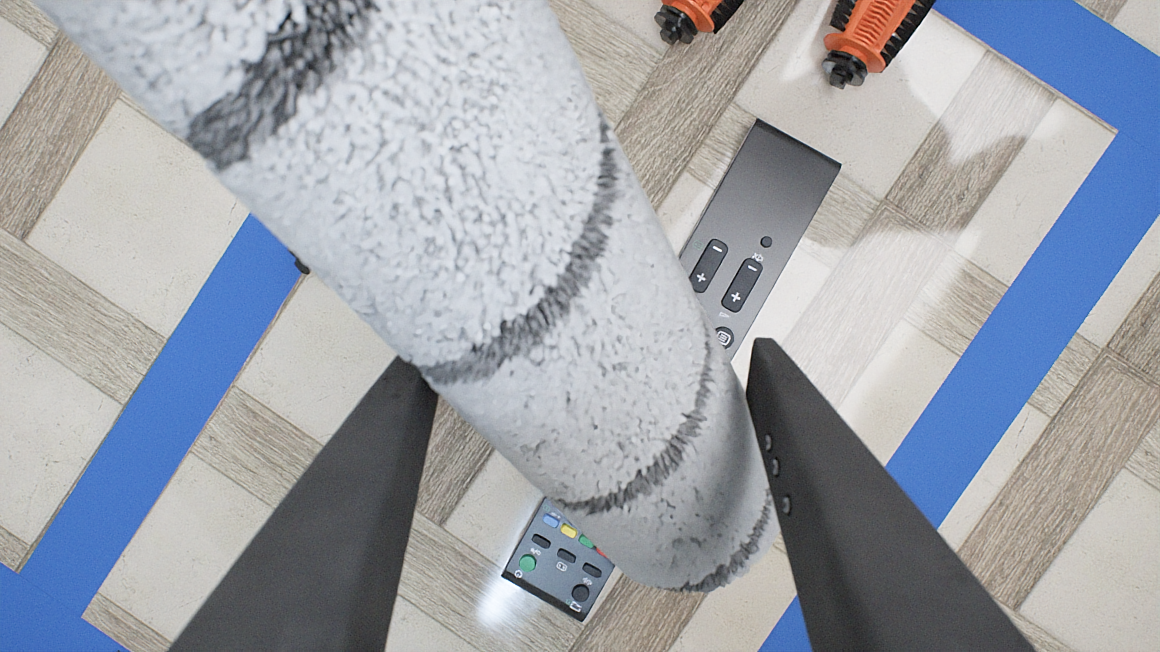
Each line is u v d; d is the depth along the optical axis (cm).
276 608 10.4
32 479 41.9
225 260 41.1
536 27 10.5
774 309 40.1
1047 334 39.7
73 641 42.0
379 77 9.0
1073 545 39.9
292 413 41.3
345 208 10.1
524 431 14.3
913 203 39.7
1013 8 39.2
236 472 41.5
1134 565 39.9
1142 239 39.4
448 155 9.9
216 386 41.3
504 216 10.9
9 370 41.7
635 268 13.0
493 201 10.6
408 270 11.1
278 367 41.2
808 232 40.0
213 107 9.1
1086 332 39.6
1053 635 40.1
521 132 10.5
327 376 41.1
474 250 11.0
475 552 41.1
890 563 11.4
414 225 10.5
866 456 13.5
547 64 10.8
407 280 11.1
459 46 9.8
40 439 41.8
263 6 8.3
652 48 40.0
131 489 41.7
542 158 10.8
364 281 11.3
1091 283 39.5
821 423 14.3
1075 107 39.3
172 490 41.6
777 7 39.7
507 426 14.3
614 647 41.0
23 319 41.6
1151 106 39.1
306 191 10.0
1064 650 40.1
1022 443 39.9
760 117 39.9
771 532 20.0
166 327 41.4
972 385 39.9
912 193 39.7
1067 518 39.9
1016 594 40.1
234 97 9.1
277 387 41.2
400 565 13.4
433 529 41.2
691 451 16.0
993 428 39.9
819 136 39.8
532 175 10.8
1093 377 39.7
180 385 41.4
